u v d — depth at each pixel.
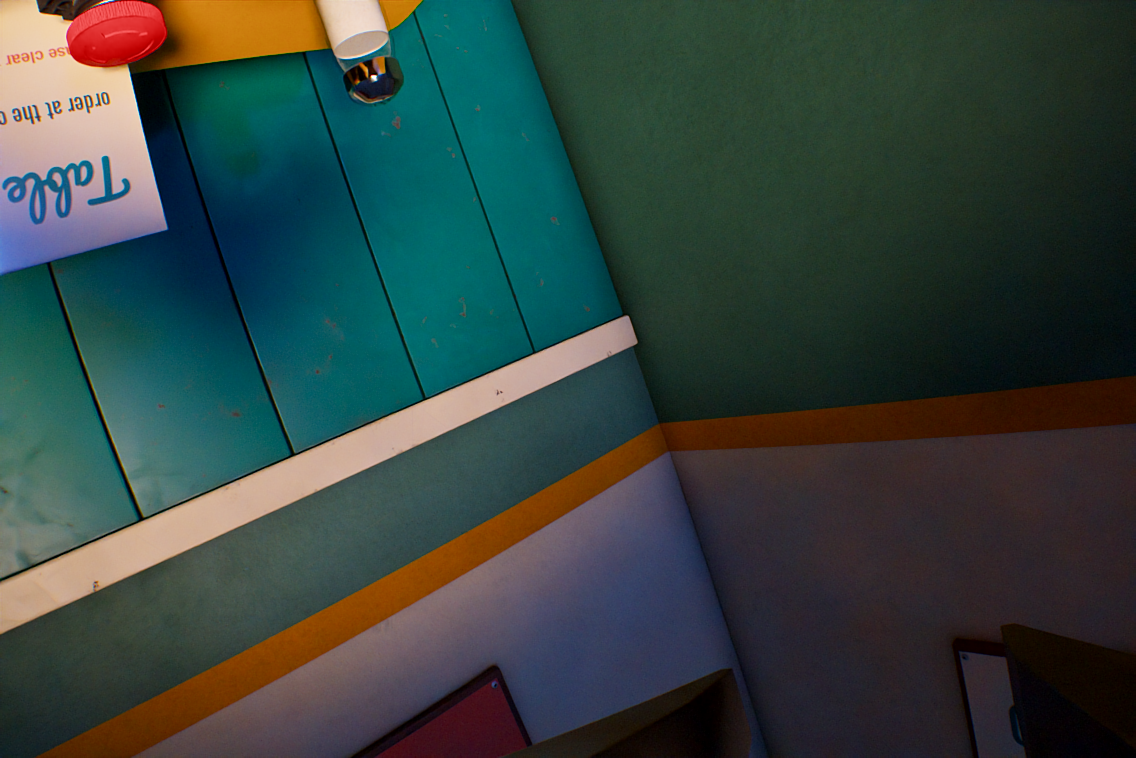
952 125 0.534
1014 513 0.593
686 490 0.942
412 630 0.711
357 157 0.732
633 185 0.835
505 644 0.770
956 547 0.652
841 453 0.730
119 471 0.566
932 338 0.609
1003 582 0.620
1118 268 0.467
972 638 0.663
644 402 0.929
